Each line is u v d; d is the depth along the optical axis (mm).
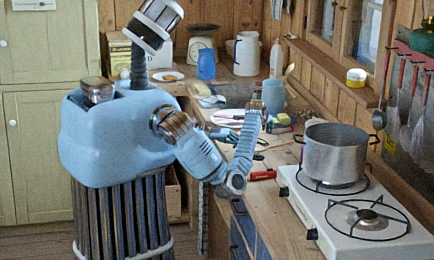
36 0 3199
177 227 3803
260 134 2814
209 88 3387
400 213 2021
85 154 2128
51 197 3630
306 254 1945
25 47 3295
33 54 3316
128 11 3801
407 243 1871
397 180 2334
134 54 2223
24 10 3228
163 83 3463
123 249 2332
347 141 2274
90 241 2320
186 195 3917
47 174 3574
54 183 3602
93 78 2215
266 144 2712
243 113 2991
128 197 2270
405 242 1872
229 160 2559
